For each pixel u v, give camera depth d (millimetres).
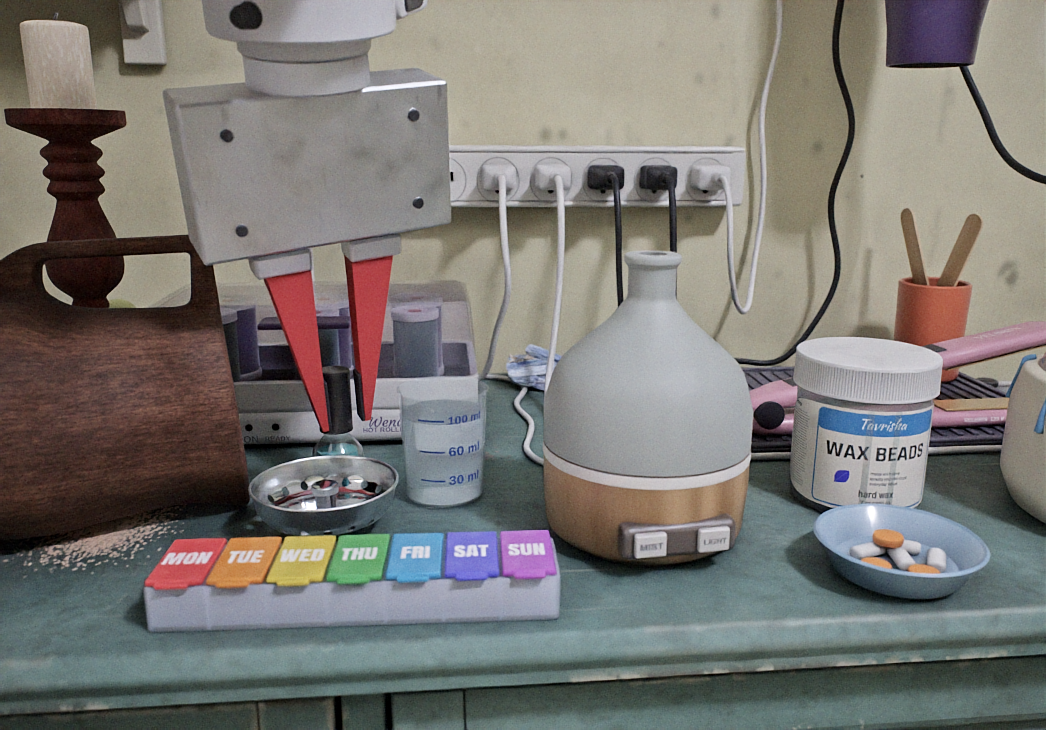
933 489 552
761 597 421
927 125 818
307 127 421
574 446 441
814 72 795
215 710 398
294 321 477
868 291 854
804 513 516
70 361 435
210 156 405
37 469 424
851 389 487
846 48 793
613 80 779
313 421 610
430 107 448
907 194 833
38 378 424
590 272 821
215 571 390
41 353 430
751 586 432
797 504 529
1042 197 848
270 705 401
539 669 391
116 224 766
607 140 791
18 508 430
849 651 405
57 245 458
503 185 700
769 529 495
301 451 613
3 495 423
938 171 831
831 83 799
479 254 806
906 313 769
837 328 860
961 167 832
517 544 418
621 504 433
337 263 794
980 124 823
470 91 768
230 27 383
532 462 595
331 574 388
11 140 740
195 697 378
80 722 393
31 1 715
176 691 376
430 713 410
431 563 399
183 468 462
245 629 392
